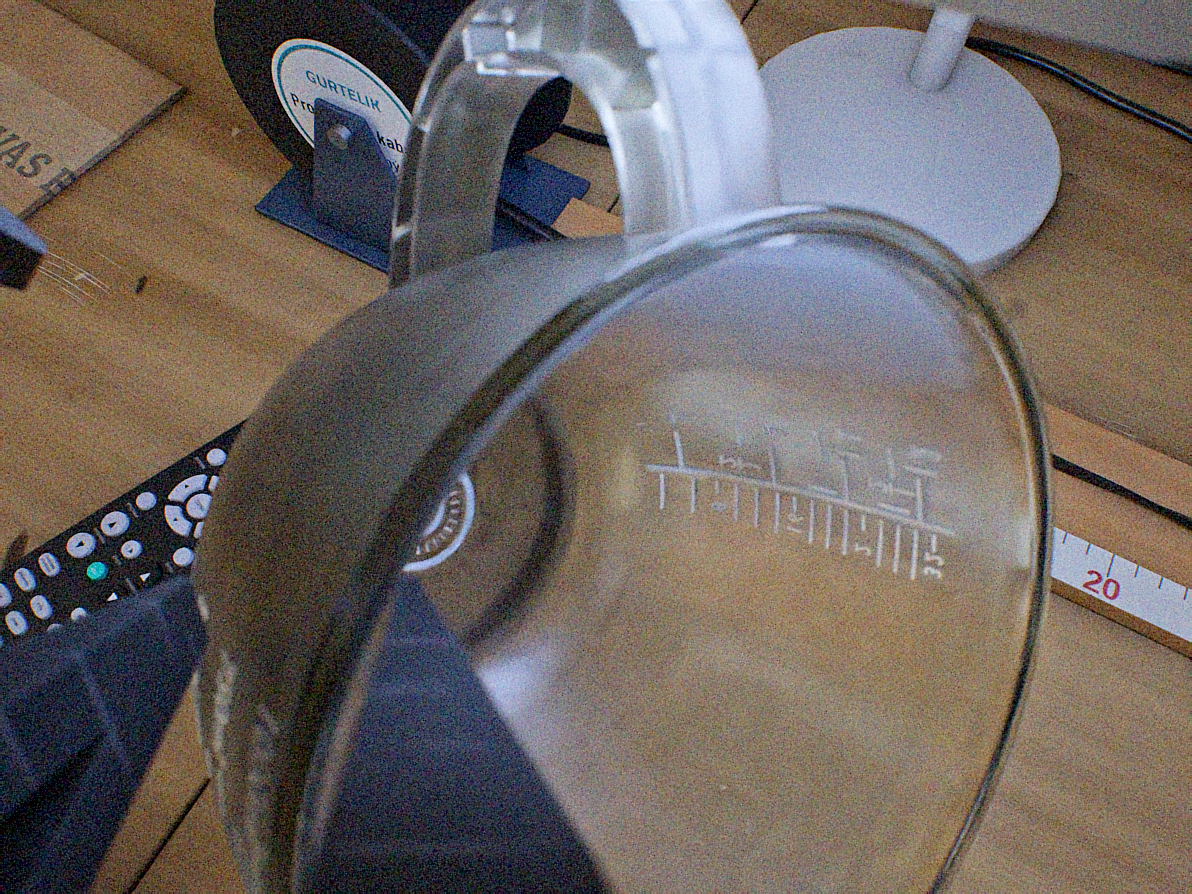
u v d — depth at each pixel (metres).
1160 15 0.073
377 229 0.440
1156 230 0.478
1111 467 0.401
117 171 0.480
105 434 0.411
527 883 0.055
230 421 0.415
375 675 0.081
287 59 0.376
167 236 0.462
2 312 0.439
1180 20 0.073
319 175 0.426
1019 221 0.454
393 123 0.376
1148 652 0.377
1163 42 0.075
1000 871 0.339
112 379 0.424
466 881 0.055
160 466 0.405
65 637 0.090
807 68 0.497
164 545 0.365
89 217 0.466
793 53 0.504
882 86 0.486
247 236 0.463
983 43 0.528
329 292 0.449
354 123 0.378
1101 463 0.402
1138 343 0.446
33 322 0.437
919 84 0.485
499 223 0.465
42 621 0.350
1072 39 0.077
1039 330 0.448
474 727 0.072
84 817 0.089
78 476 0.402
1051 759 0.357
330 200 0.440
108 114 0.491
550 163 0.489
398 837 0.059
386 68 0.350
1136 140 0.507
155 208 0.469
